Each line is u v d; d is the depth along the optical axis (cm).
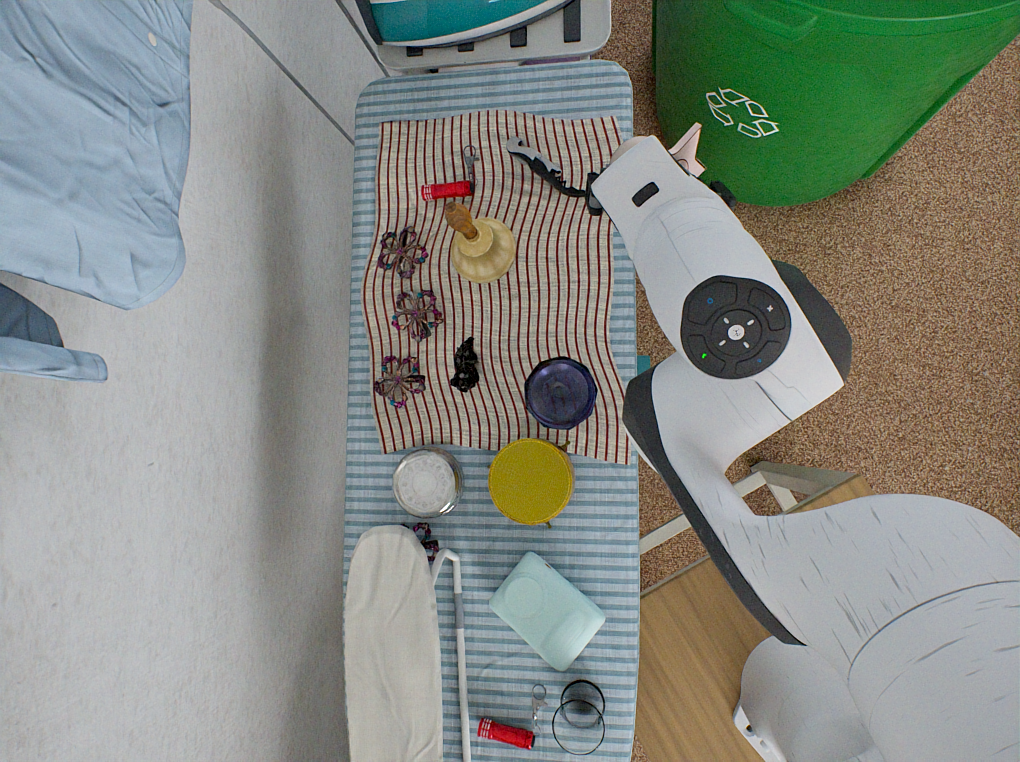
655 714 92.7
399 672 72.3
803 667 81.6
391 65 93.4
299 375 106.6
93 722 65.1
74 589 63.1
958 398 156.6
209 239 84.1
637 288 170.8
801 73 105.2
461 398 84.9
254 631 93.0
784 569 38.1
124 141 55.0
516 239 85.8
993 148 160.6
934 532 32.7
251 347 93.2
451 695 81.7
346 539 85.8
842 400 160.6
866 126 121.1
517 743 78.0
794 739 70.4
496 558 82.4
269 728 96.5
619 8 178.8
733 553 42.1
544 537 81.7
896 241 162.1
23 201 44.7
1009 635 28.1
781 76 108.0
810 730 69.0
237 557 89.2
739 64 111.2
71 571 62.8
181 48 63.3
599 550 80.6
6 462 56.4
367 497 85.7
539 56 88.9
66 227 48.0
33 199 45.4
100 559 66.2
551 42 90.4
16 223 44.7
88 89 51.4
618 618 79.5
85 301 64.8
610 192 55.1
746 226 168.0
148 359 73.2
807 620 36.4
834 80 104.8
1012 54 162.0
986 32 91.3
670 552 163.4
